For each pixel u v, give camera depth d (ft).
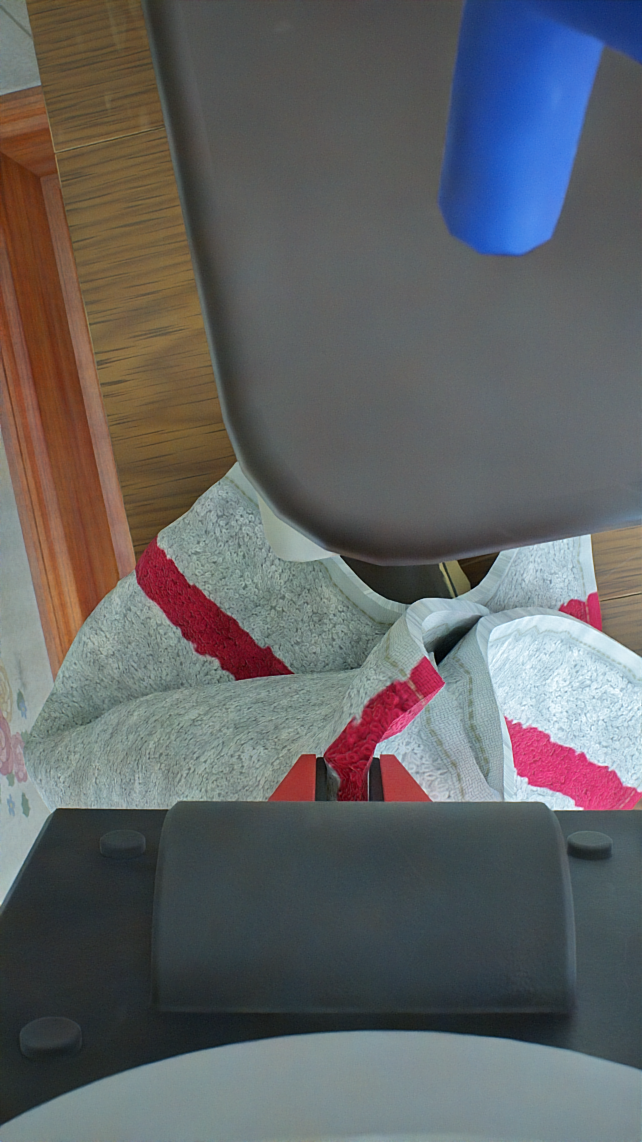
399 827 0.498
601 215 0.474
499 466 0.485
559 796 1.456
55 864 0.586
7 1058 0.432
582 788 1.468
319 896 0.475
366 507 0.490
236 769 1.001
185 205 0.496
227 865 0.483
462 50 0.225
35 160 3.772
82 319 4.011
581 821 0.635
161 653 1.416
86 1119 0.282
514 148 0.235
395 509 0.489
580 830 0.624
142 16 1.500
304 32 0.477
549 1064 0.287
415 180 0.478
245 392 0.492
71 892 0.558
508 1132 0.259
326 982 0.464
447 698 0.913
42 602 3.426
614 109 0.470
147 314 1.530
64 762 1.427
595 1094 0.279
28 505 3.414
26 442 3.446
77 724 1.591
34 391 3.493
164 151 1.512
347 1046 0.288
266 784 0.942
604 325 0.477
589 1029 0.451
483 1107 0.266
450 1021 0.457
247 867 0.482
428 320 0.482
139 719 1.267
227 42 0.480
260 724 1.045
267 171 0.482
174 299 1.526
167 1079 0.287
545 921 0.469
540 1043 0.442
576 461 0.482
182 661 1.398
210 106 0.482
